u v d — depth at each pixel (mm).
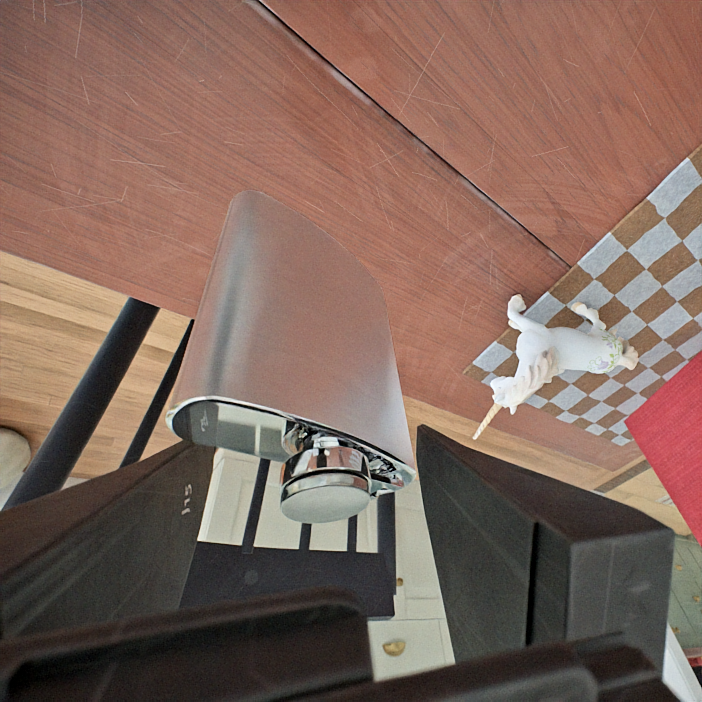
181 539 90
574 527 61
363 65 197
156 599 79
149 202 224
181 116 199
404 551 1720
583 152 249
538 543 64
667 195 277
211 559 405
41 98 187
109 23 173
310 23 183
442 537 103
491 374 387
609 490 2668
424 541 1821
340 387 115
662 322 377
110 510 63
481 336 351
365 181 238
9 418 1264
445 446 104
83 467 1498
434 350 353
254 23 180
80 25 172
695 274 338
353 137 219
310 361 111
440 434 115
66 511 60
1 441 1233
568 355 280
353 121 214
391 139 224
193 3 173
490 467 88
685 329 385
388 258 278
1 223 220
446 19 191
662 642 64
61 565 53
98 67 182
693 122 249
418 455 126
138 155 208
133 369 1213
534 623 65
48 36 173
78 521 57
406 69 202
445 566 101
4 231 223
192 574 386
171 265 253
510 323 338
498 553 74
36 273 959
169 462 84
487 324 342
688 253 318
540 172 253
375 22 187
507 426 467
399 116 216
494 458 95
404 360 355
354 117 213
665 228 297
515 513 69
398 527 1785
